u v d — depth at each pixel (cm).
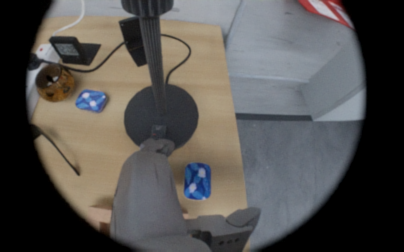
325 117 71.1
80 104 27.5
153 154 12.2
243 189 25.1
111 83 33.0
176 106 29.5
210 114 32.3
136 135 26.2
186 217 19.1
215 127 30.8
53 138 24.6
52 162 22.3
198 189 22.8
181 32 46.1
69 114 27.7
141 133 26.3
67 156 23.6
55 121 26.4
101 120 28.2
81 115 28.0
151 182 8.6
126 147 26.3
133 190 7.8
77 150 24.5
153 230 6.1
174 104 29.7
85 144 25.3
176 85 33.5
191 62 39.8
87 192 21.3
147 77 35.2
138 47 40.2
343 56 58.1
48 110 27.2
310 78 78.3
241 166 27.3
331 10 35.3
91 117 28.2
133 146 26.6
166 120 27.6
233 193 24.6
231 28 51.7
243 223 9.8
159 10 10.3
